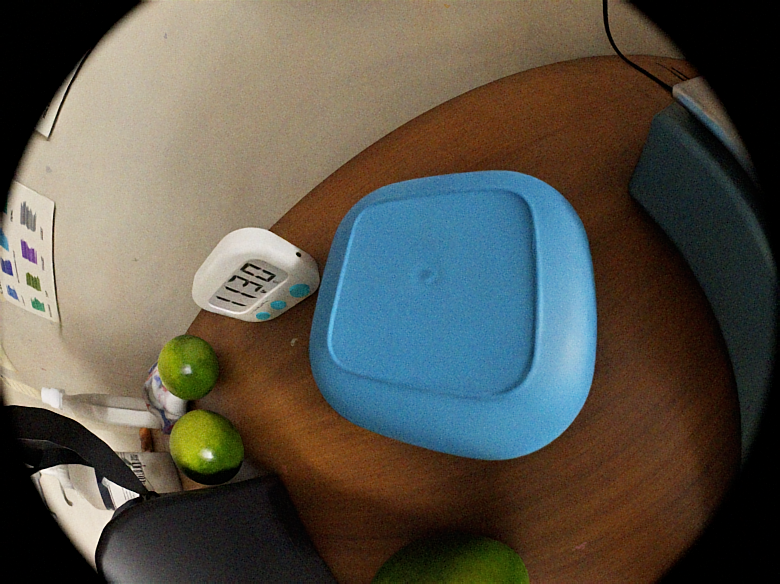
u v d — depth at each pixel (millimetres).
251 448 128
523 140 96
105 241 105
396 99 138
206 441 98
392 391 51
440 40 94
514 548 51
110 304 153
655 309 52
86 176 53
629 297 60
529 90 101
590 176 75
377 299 58
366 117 146
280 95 106
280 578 54
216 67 65
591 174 75
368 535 79
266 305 125
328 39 80
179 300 217
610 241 67
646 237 57
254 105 104
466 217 53
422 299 53
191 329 226
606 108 70
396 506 80
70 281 91
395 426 52
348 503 89
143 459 163
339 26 72
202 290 94
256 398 136
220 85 79
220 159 126
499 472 68
